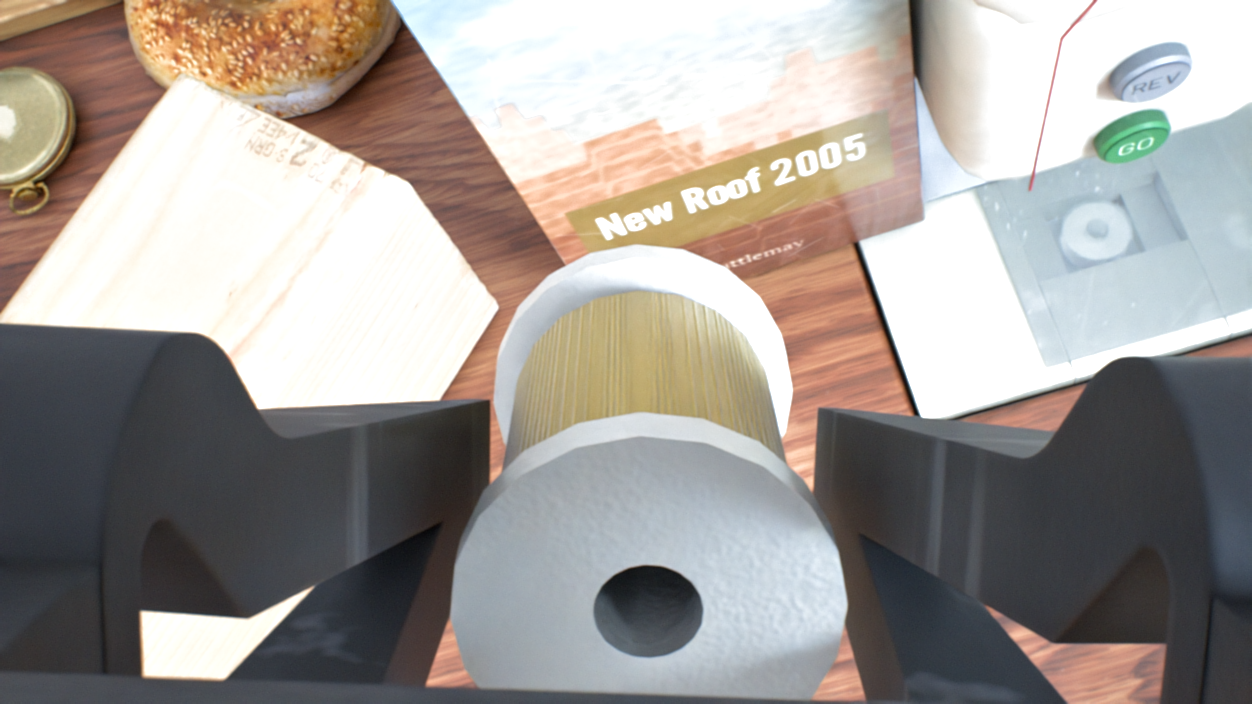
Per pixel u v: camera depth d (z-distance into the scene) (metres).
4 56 0.547
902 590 0.114
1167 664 0.064
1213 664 0.060
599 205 0.390
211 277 0.389
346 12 0.489
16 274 0.510
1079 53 0.316
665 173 0.383
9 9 0.539
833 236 0.443
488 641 0.111
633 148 0.367
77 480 0.062
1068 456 0.076
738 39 0.334
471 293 0.445
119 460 0.063
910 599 0.113
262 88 0.494
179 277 0.391
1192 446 0.062
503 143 0.350
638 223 0.405
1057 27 0.306
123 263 0.397
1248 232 0.432
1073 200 0.449
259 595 0.080
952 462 0.095
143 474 0.065
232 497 0.076
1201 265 0.431
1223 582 0.060
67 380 0.065
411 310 0.418
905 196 0.430
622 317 0.133
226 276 0.388
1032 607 0.081
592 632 0.111
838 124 0.381
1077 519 0.075
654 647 0.113
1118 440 0.070
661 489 0.106
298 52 0.487
